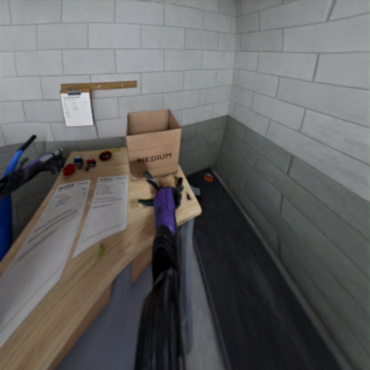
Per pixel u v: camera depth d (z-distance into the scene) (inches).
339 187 19.46
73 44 29.07
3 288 13.60
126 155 32.98
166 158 25.51
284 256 27.74
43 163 20.13
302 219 23.71
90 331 21.26
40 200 30.60
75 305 12.28
